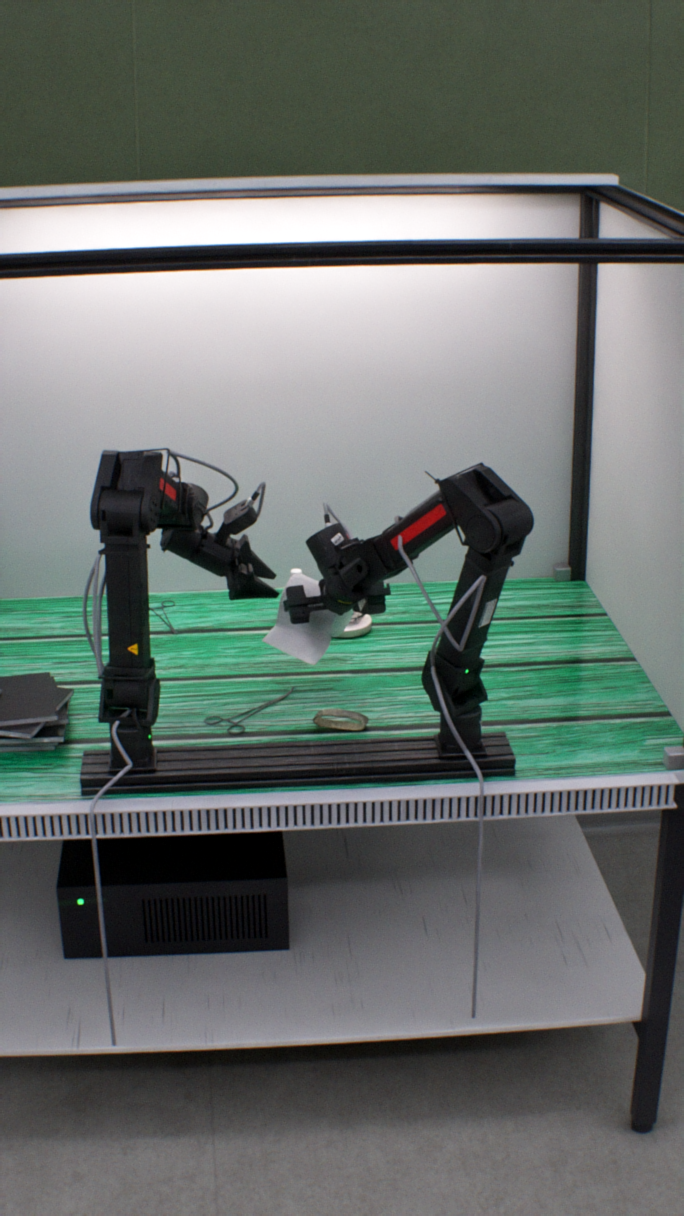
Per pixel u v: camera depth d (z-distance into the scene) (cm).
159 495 222.3
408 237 282.2
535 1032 287.9
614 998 259.1
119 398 288.9
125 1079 275.9
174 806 224.6
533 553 306.9
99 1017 256.0
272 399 291.4
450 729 230.0
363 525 302.0
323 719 249.7
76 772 233.8
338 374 290.7
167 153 294.3
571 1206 243.1
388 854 305.5
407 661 271.3
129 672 224.4
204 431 292.6
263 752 233.0
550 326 290.4
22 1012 256.9
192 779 227.3
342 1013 257.0
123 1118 265.6
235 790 228.4
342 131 295.9
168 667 270.0
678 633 244.4
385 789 228.8
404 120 296.2
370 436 295.6
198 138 293.8
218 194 273.7
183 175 296.2
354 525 301.8
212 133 293.7
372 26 288.9
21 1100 269.7
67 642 280.7
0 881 296.4
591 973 266.3
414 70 292.7
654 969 246.4
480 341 290.5
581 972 266.7
